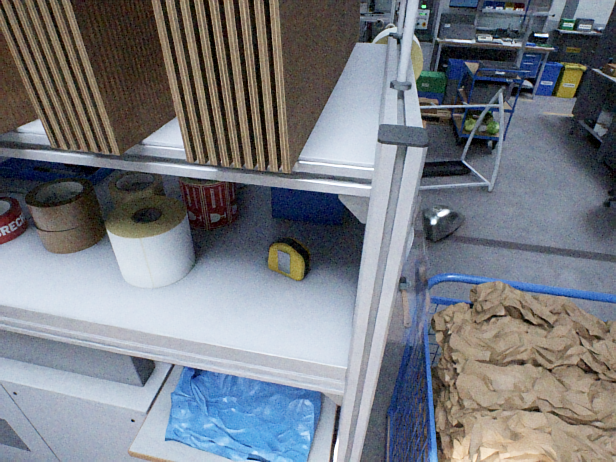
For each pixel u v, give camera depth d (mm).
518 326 975
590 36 6817
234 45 253
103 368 957
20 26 273
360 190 336
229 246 724
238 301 608
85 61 278
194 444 863
